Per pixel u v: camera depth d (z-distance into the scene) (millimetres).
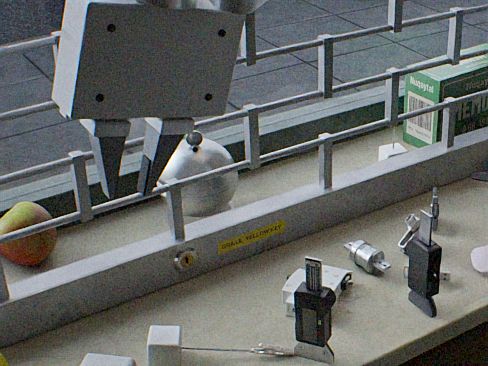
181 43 642
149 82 639
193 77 664
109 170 663
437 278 939
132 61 620
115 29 597
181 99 665
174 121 678
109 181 668
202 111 685
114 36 601
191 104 674
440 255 925
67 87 608
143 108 645
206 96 678
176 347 835
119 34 603
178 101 664
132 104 637
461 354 1149
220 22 657
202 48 657
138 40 615
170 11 622
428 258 914
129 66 620
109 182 669
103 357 802
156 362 840
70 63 602
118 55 610
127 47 612
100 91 613
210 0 604
